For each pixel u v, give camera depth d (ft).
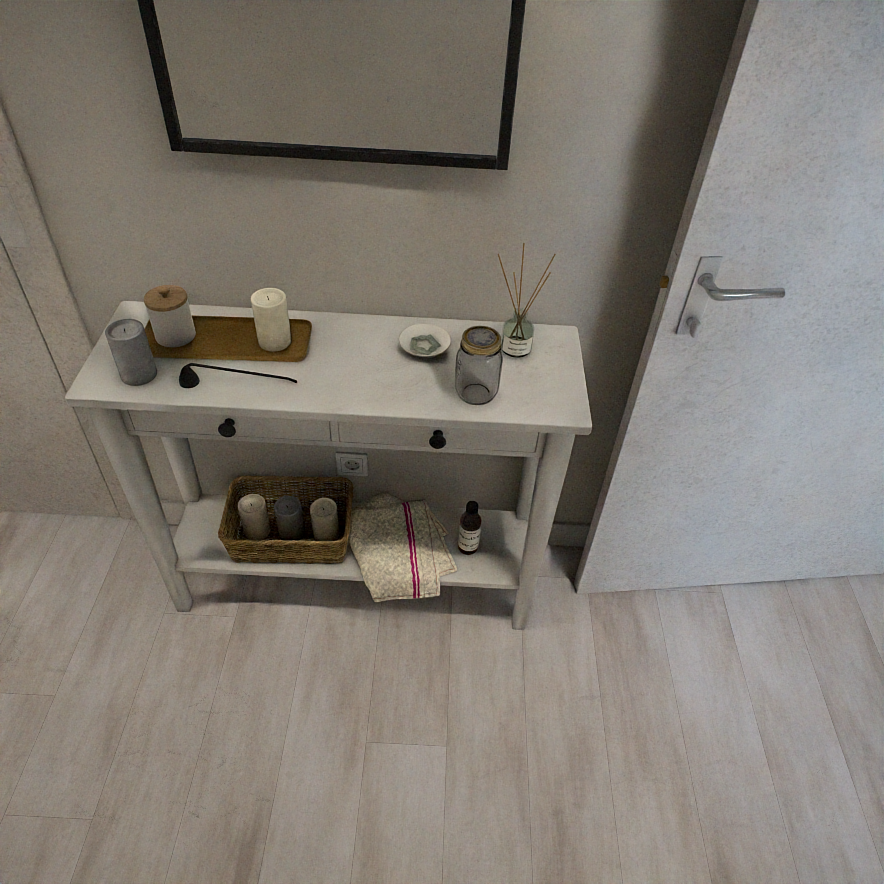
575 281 5.103
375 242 4.941
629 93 4.209
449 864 5.185
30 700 5.879
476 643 6.402
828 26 3.441
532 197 4.676
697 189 4.006
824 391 5.192
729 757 5.801
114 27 4.056
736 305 4.561
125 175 4.665
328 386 4.737
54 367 5.826
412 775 5.599
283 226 4.880
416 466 6.500
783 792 5.631
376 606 6.617
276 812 5.375
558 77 4.160
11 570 6.716
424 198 4.706
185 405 4.563
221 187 4.700
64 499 6.998
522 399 4.730
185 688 6.003
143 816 5.318
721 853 5.312
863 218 4.209
